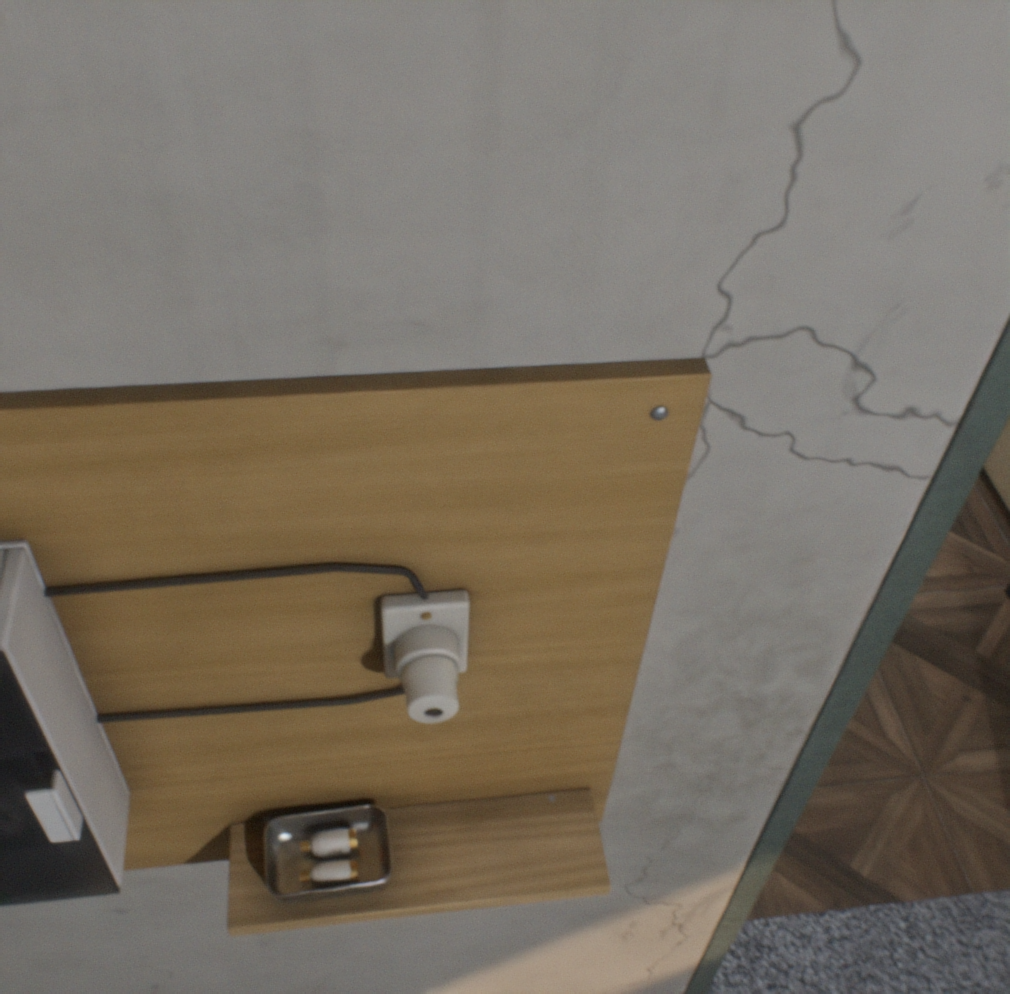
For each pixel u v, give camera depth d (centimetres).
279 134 55.4
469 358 67.8
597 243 62.8
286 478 70.7
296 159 56.5
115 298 61.2
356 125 55.6
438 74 54.2
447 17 52.2
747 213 62.7
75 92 52.5
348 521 74.5
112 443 66.6
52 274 59.6
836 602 92.6
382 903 98.3
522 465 72.8
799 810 121.5
